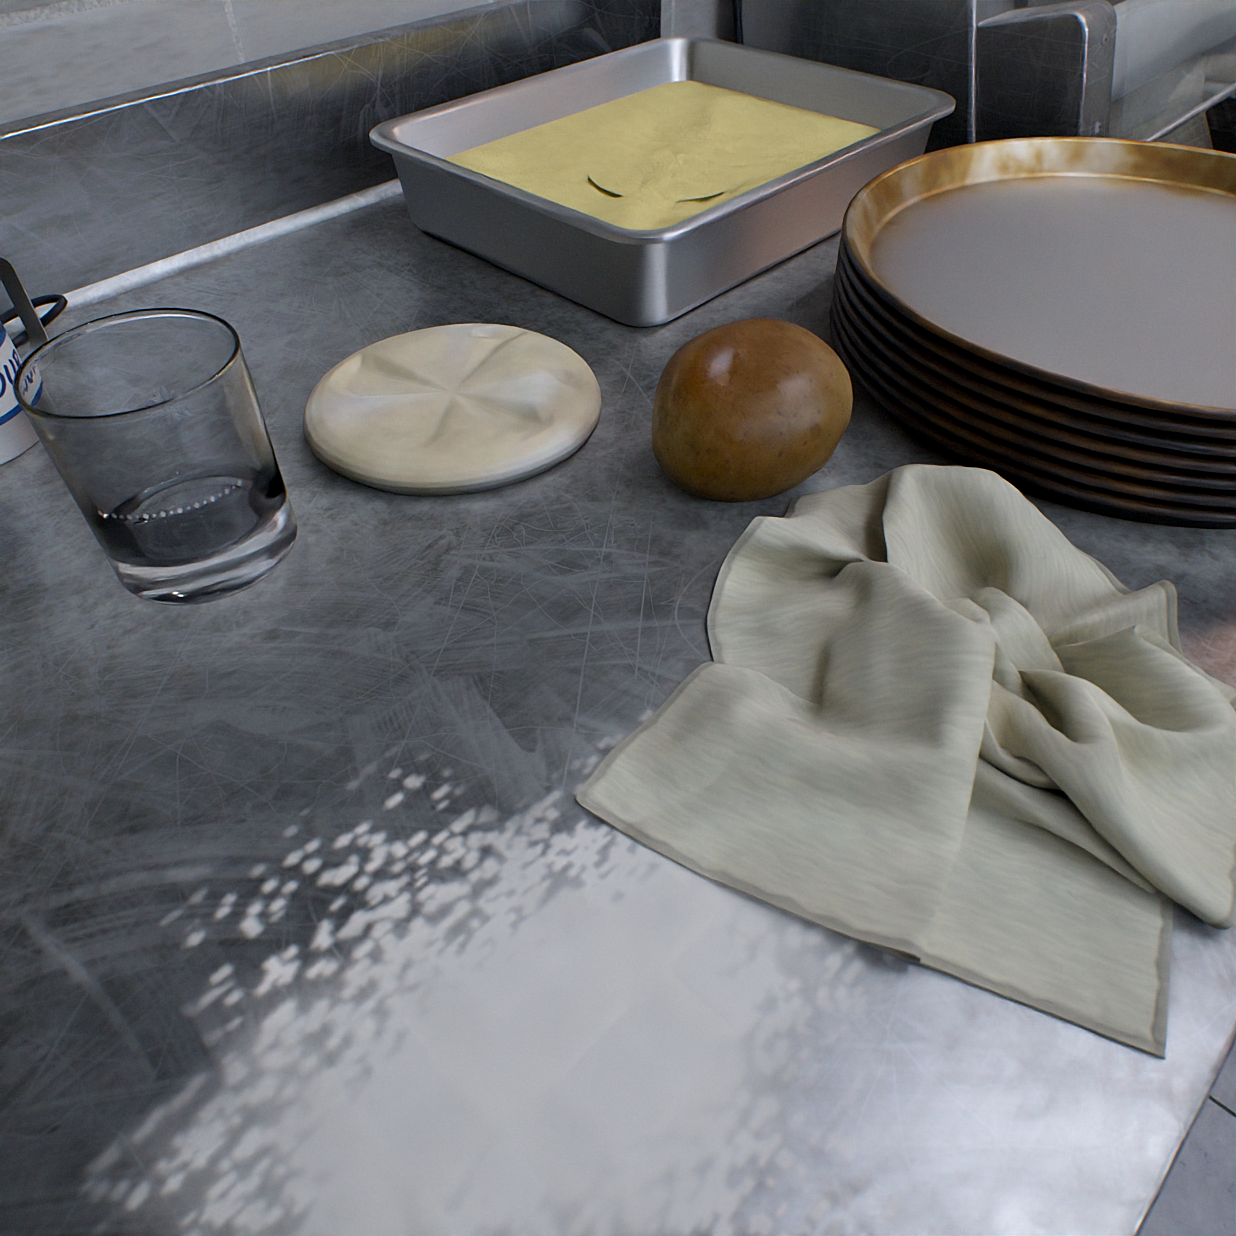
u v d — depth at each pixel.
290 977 0.271
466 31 0.676
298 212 0.652
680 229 0.483
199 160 0.588
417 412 0.448
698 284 0.536
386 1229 0.226
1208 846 0.293
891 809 0.295
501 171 0.645
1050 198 0.544
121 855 0.302
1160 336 0.429
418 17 0.666
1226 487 0.373
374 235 0.641
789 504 0.424
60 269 0.562
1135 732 0.298
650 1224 0.227
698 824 0.303
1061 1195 0.229
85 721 0.341
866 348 0.452
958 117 0.756
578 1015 0.262
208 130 0.583
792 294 0.568
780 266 0.596
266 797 0.317
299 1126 0.242
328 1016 0.263
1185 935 0.276
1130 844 0.277
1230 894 0.277
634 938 0.277
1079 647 0.327
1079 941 0.274
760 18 0.833
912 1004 0.263
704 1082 0.249
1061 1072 0.250
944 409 0.416
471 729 0.336
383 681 0.353
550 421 0.441
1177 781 0.304
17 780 0.323
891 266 0.484
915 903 0.277
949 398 0.422
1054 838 0.299
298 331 0.547
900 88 0.650
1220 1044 0.254
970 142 0.761
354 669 0.357
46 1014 0.265
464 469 0.418
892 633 0.317
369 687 0.351
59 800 0.317
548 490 0.434
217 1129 0.242
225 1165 0.236
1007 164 0.565
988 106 0.741
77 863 0.300
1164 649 0.320
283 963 0.275
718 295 0.569
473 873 0.294
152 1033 0.261
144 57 0.556
